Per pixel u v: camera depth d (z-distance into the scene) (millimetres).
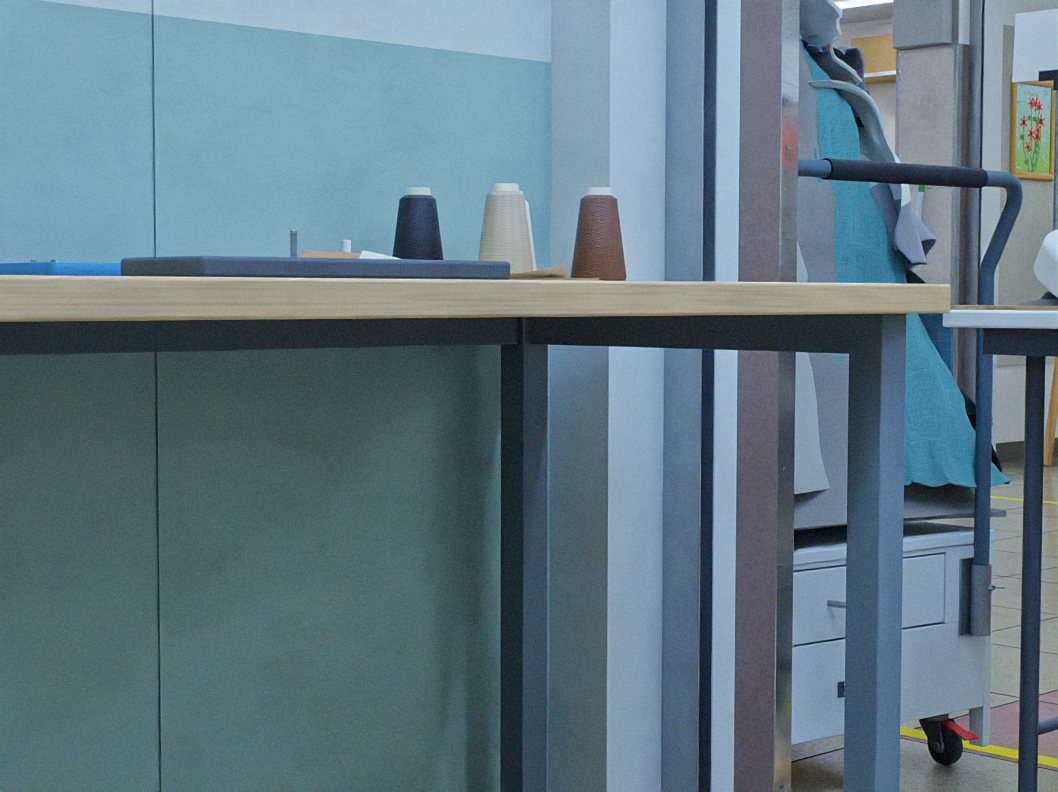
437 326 2053
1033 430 2394
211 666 1955
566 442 2260
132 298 1173
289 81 1989
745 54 2344
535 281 1413
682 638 2263
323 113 2022
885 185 3057
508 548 2166
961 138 8090
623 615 2239
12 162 1773
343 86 2039
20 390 1790
